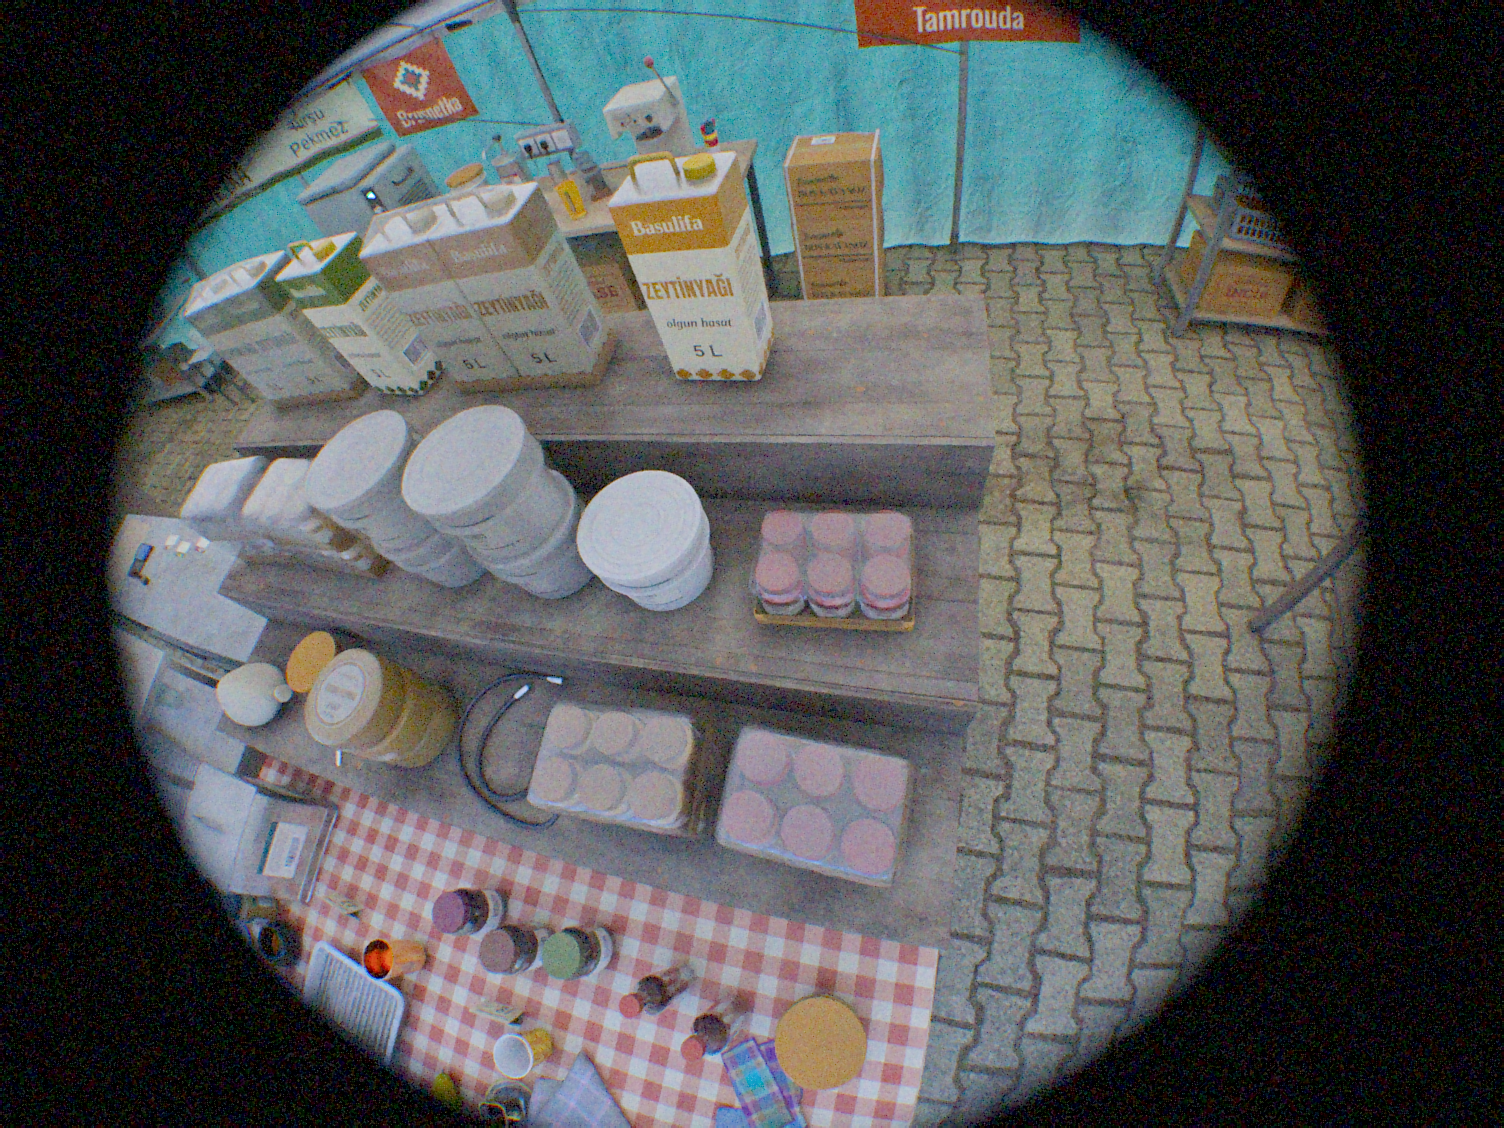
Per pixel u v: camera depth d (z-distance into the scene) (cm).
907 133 244.7
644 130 222.9
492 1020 90.0
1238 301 207.7
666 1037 84.3
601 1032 86.4
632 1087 80.7
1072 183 243.1
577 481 101.8
